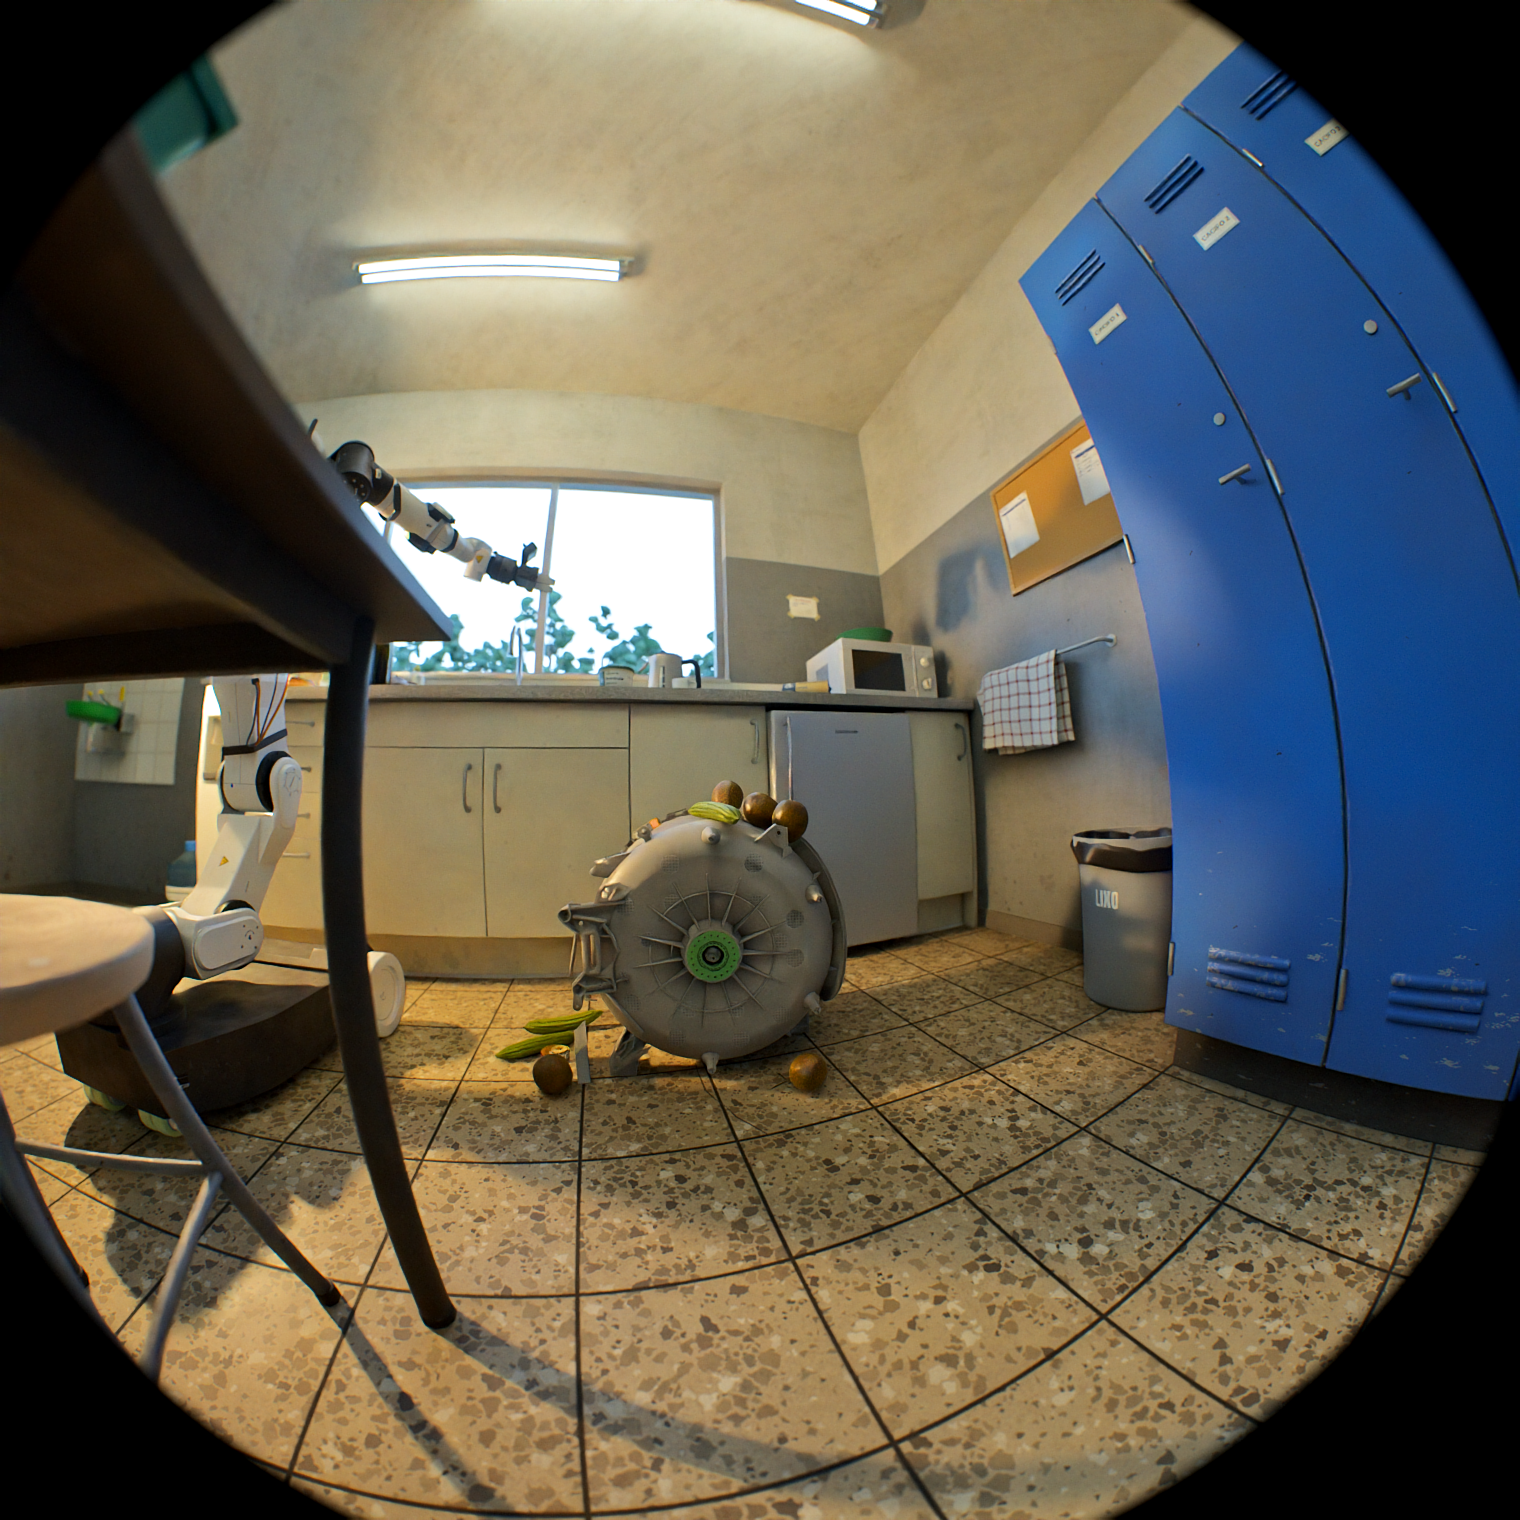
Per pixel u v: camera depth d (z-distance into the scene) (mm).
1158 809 1041
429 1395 159
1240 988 471
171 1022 407
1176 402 544
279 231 863
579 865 1372
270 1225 208
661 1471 131
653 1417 184
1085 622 1281
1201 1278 193
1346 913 343
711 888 865
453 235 1185
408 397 1946
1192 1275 203
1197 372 488
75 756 1211
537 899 1326
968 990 1132
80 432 66
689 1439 164
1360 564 317
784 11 508
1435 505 194
